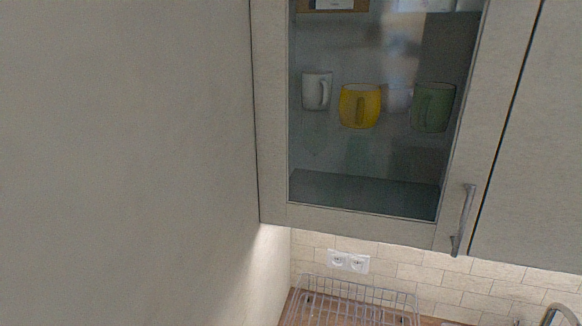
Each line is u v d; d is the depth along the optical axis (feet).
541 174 1.953
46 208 0.886
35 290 0.881
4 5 0.734
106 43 1.017
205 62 1.608
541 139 1.876
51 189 0.893
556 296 3.383
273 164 2.446
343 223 2.489
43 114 0.848
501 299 3.578
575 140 1.831
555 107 1.792
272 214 2.643
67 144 0.925
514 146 1.931
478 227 2.201
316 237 3.934
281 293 3.912
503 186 2.044
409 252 3.658
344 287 4.136
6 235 0.793
